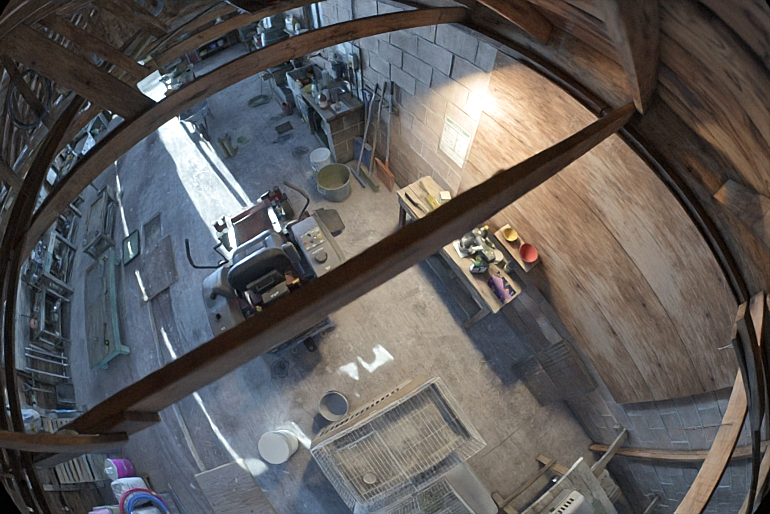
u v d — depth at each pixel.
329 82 3.426
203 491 1.777
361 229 3.340
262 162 3.928
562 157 0.619
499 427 2.270
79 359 2.261
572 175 1.268
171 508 1.468
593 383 1.773
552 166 0.623
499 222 2.092
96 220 3.026
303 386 2.495
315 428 2.295
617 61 0.736
